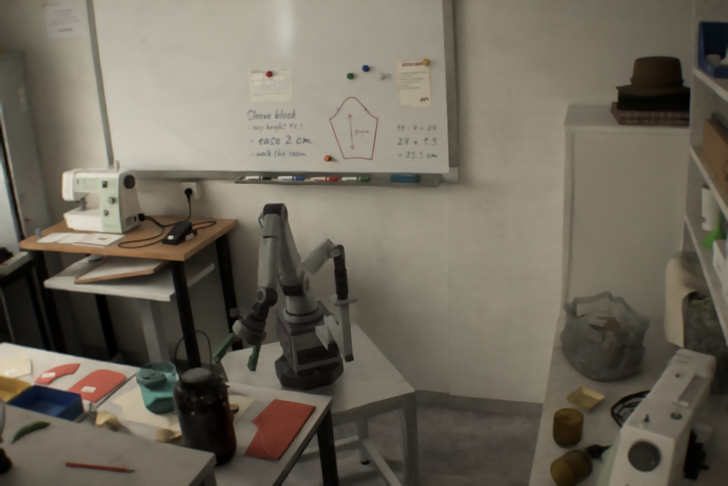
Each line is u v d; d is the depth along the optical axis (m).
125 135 3.263
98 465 1.306
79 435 1.420
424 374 3.221
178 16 2.960
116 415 1.960
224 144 3.104
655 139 2.102
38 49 3.306
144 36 3.048
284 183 2.990
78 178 3.164
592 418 1.805
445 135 2.772
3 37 3.357
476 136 2.752
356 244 3.102
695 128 2.024
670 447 1.246
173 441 1.791
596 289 2.331
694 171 2.069
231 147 3.098
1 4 3.292
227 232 3.299
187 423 1.654
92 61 3.223
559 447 1.700
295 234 3.183
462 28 2.622
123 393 2.081
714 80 1.640
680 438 1.270
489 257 2.908
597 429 1.755
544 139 2.669
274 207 1.936
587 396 1.902
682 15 2.345
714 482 1.491
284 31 2.833
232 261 3.347
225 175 3.152
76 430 1.439
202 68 3.010
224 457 1.702
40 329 3.438
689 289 1.823
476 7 2.578
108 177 3.089
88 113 3.333
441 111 2.744
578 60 2.525
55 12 3.197
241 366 2.396
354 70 2.798
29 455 1.346
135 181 3.152
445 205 2.893
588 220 2.260
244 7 2.851
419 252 3.018
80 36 3.198
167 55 3.043
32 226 3.446
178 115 3.130
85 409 1.994
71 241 3.080
